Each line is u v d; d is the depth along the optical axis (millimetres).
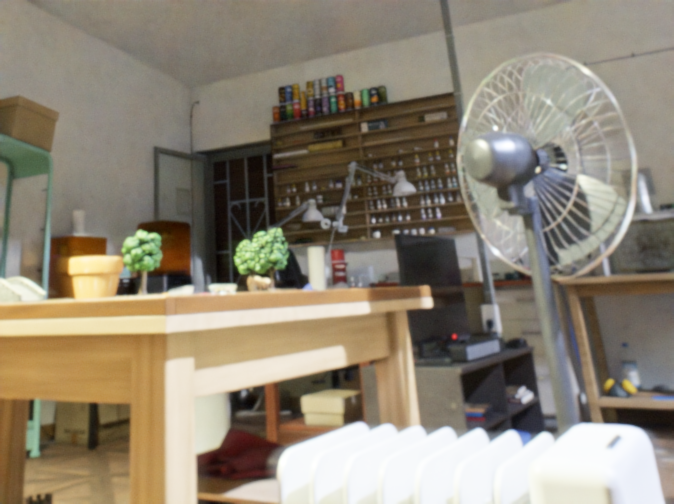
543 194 1364
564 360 1248
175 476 902
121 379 991
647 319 4450
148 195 6083
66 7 5551
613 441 746
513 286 4557
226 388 1056
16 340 1116
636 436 798
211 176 6738
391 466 776
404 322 1566
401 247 3069
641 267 4379
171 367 942
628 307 4521
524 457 774
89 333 955
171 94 6669
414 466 821
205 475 1453
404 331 1555
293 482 826
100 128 5800
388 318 1546
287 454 834
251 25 5732
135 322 920
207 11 5542
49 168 4681
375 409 2811
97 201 5584
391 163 5624
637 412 4335
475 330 4960
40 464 3891
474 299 5020
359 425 981
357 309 1317
